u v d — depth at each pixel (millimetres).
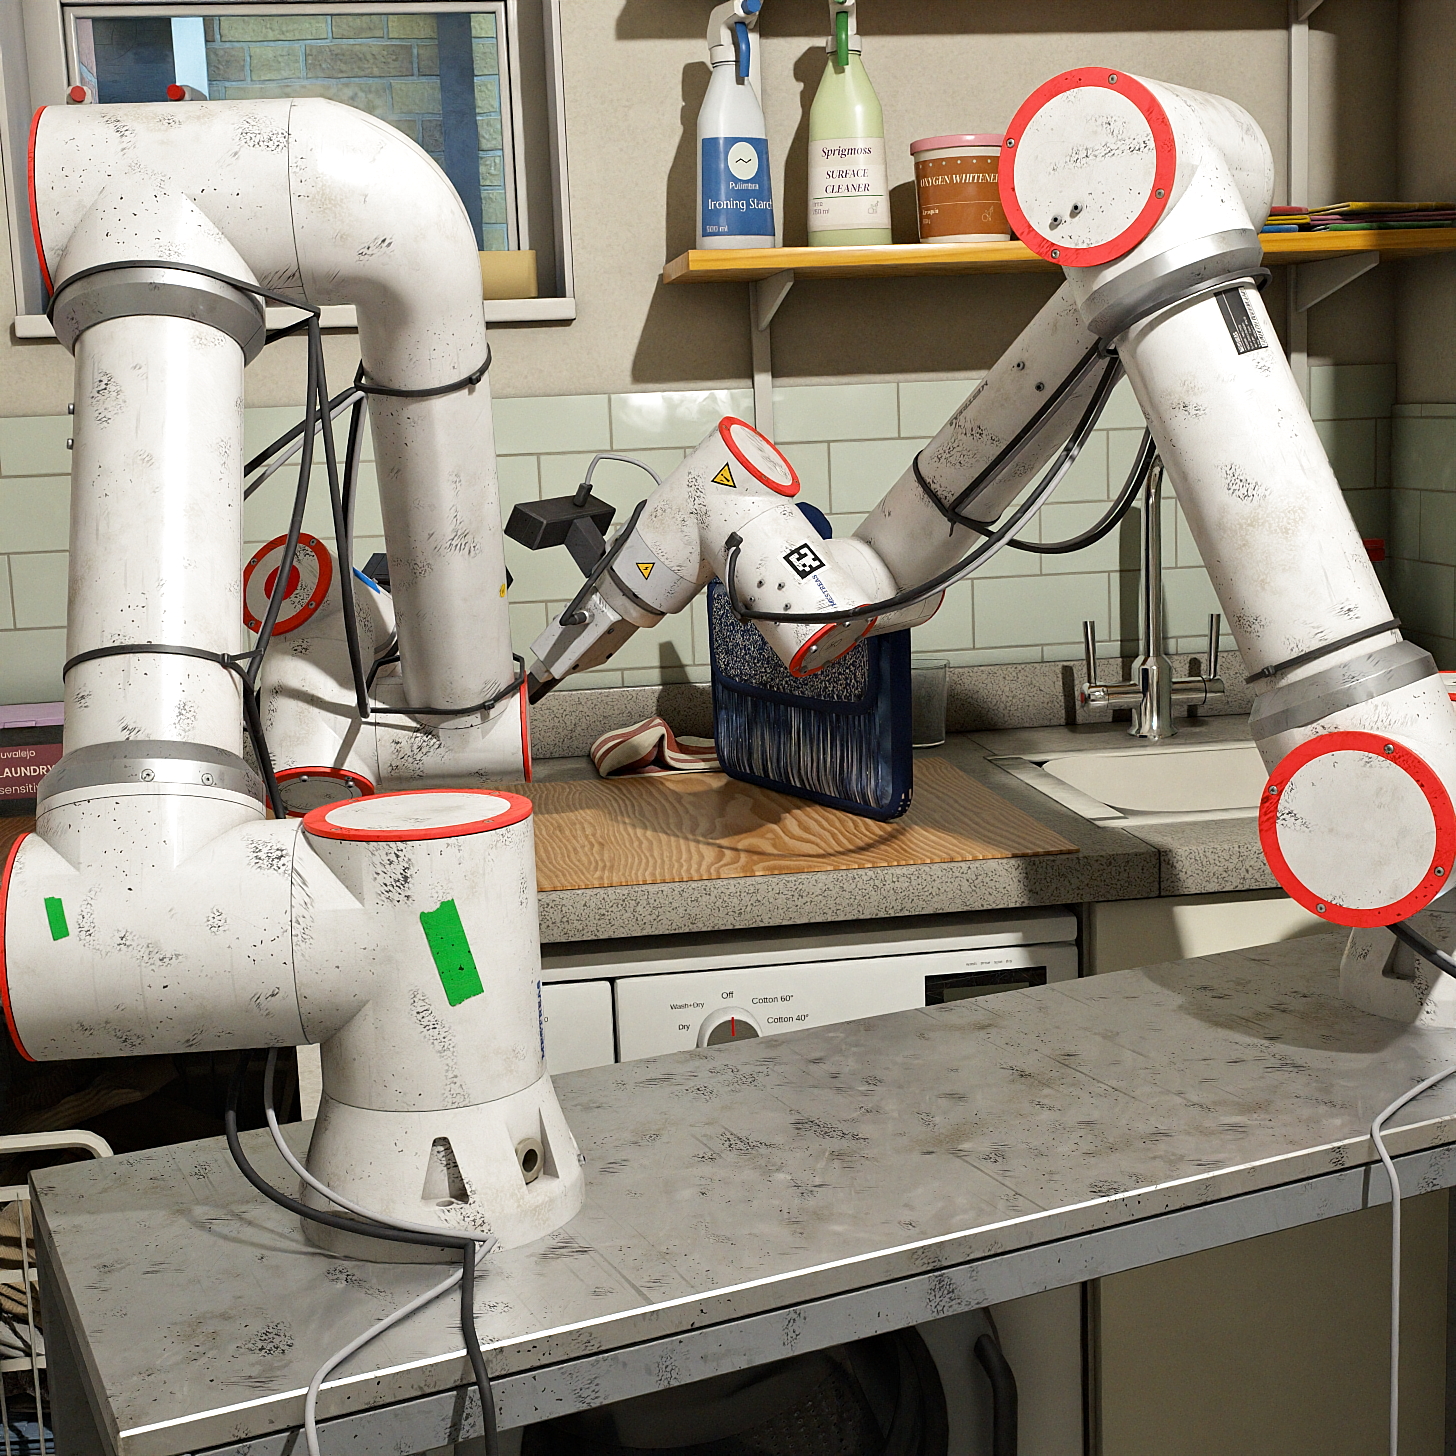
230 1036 1002
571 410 2072
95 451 1069
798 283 2094
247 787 1036
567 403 2070
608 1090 1233
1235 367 1201
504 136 2176
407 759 1377
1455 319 2066
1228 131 1250
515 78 2157
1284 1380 1684
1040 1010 1358
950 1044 1294
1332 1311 1681
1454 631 2093
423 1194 1003
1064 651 2187
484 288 2054
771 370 2103
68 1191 1104
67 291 1094
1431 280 2109
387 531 1286
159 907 980
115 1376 886
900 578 1531
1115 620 2190
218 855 997
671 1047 1576
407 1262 992
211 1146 1165
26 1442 1631
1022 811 1733
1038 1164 1087
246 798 1033
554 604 2099
